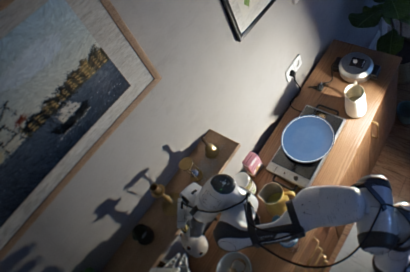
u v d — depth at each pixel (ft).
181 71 4.082
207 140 4.701
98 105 3.193
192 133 4.547
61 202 3.139
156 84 3.719
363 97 5.829
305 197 3.116
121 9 3.194
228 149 4.546
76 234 3.365
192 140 4.584
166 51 3.805
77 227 3.358
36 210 2.875
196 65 4.272
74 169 3.117
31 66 2.580
